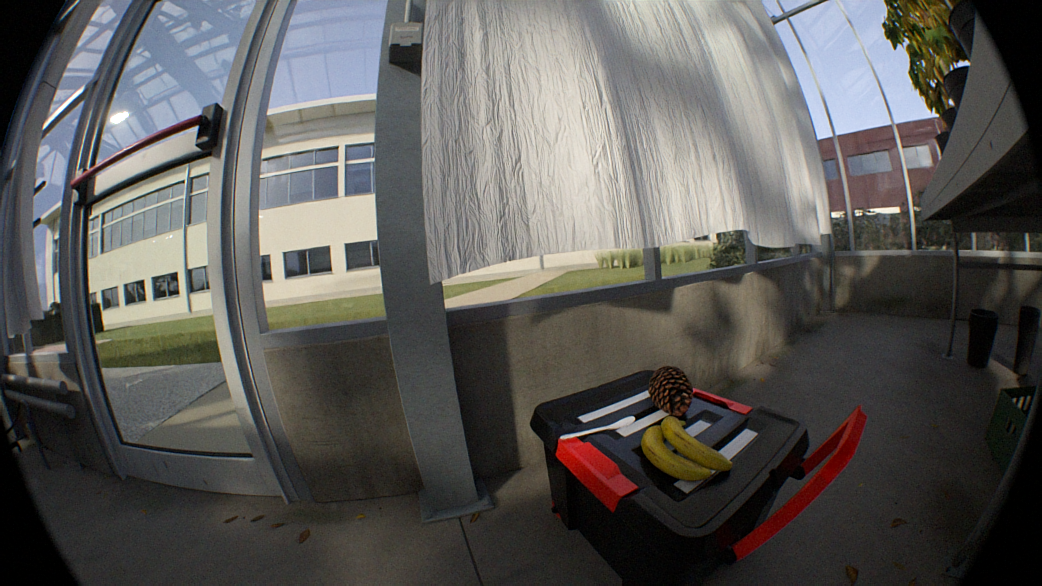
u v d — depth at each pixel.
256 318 0.544
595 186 0.588
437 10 0.496
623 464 0.375
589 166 0.586
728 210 0.751
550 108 0.592
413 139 0.557
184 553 0.202
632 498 0.294
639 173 0.679
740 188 0.791
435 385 0.591
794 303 1.392
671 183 0.765
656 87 0.752
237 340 0.521
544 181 0.606
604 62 0.598
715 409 0.458
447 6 0.517
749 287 1.144
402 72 0.536
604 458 0.390
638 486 0.327
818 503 0.334
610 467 0.369
